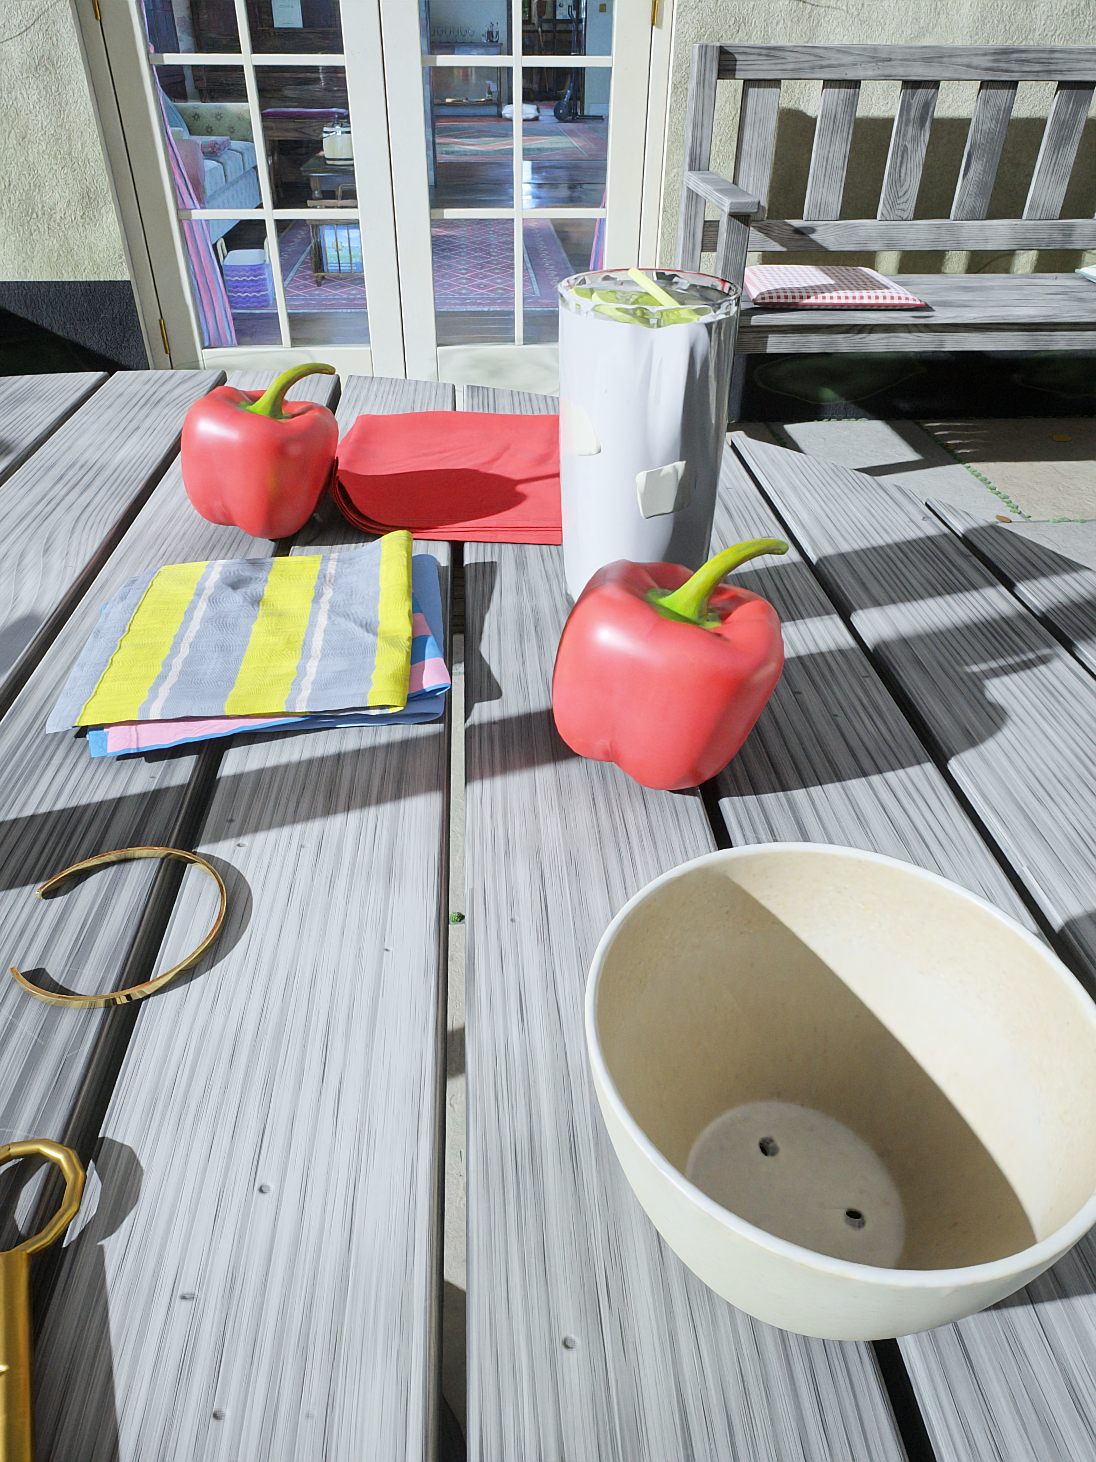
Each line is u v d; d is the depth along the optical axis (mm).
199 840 333
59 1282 215
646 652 312
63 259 2539
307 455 490
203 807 368
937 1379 201
